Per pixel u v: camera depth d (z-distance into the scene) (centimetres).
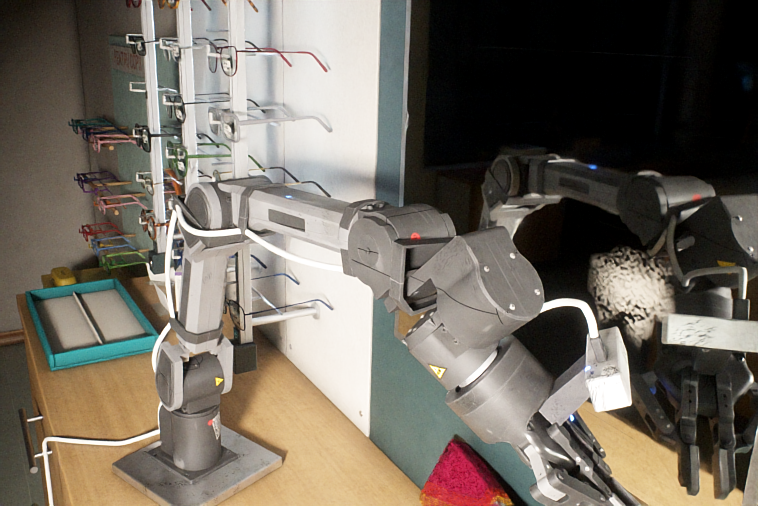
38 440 163.9
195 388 92.3
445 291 52.0
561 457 53.2
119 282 160.3
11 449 245.3
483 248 50.4
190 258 84.0
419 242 54.1
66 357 126.1
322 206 63.9
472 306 49.5
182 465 95.7
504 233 52.4
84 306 152.6
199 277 84.7
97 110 287.4
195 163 127.6
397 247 53.2
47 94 305.9
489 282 49.0
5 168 305.4
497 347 57.6
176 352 90.3
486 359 53.7
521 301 49.6
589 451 56.5
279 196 68.4
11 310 321.8
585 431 59.3
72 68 308.0
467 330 50.8
